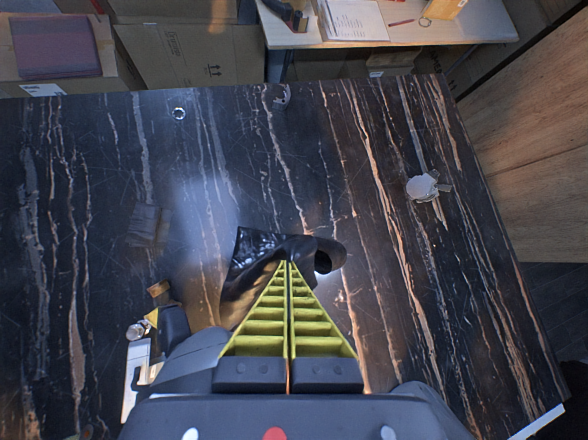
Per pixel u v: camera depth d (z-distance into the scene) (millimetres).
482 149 1428
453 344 657
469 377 648
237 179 615
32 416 433
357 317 611
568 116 1046
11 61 743
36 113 539
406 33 935
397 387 591
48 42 756
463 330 674
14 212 491
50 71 737
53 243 495
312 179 664
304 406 90
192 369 181
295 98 708
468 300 698
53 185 517
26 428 428
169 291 526
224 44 935
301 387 104
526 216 1281
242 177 619
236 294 370
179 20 820
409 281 667
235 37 921
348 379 105
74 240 505
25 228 489
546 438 1332
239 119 651
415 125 794
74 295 485
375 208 691
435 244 713
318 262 483
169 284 528
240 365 106
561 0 1103
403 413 92
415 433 86
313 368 108
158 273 528
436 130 812
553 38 1035
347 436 83
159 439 78
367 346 601
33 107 540
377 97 782
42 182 513
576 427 1320
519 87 1188
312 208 646
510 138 1276
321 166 679
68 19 785
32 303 467
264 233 574
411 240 697
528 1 1190
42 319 465
